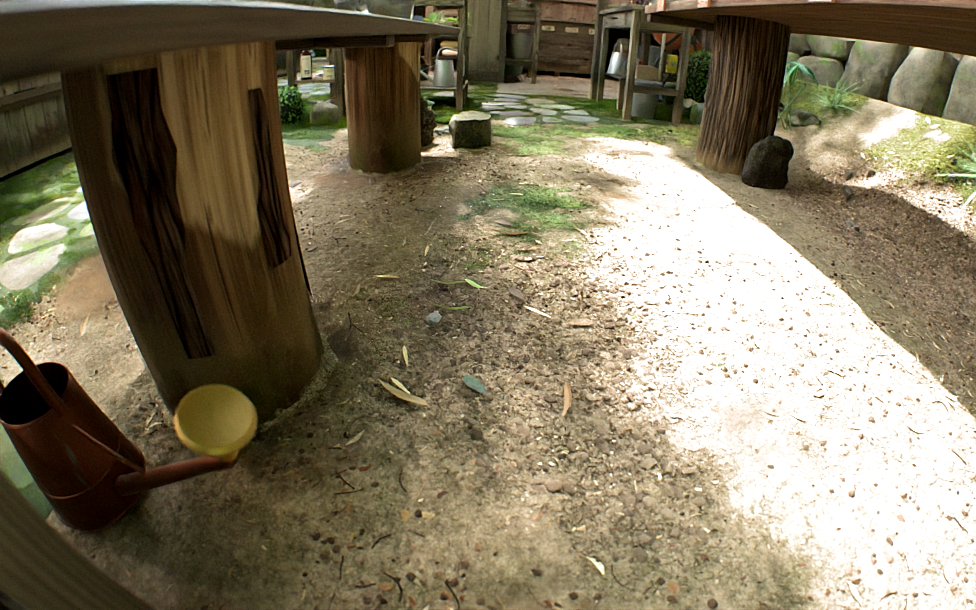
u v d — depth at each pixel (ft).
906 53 5.720
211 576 0.869
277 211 1.500
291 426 1.556
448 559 1.134
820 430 1.620
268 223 1.456
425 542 1.184
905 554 0.920
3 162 3.670
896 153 4.714
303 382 1.739
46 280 2.037
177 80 1.020
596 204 4.235
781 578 0.997
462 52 8.055
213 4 0.594
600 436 1.719
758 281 2.946
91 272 2.275
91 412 0.959
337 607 0.899
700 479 1.462
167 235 1.111
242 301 1.388
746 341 2.299
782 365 2.080
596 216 3.946
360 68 4.228
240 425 0.760
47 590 0.195
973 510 0.976
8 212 2.865
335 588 0.963
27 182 3.781
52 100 4.620
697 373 2.068
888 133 5.233
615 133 7.409
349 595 0.951
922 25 2.225
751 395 1.888
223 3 0.625
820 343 2.224
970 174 3.403
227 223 1.289
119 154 0.965
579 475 1.514
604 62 10.612
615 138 7.043
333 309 2.395
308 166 4.871
